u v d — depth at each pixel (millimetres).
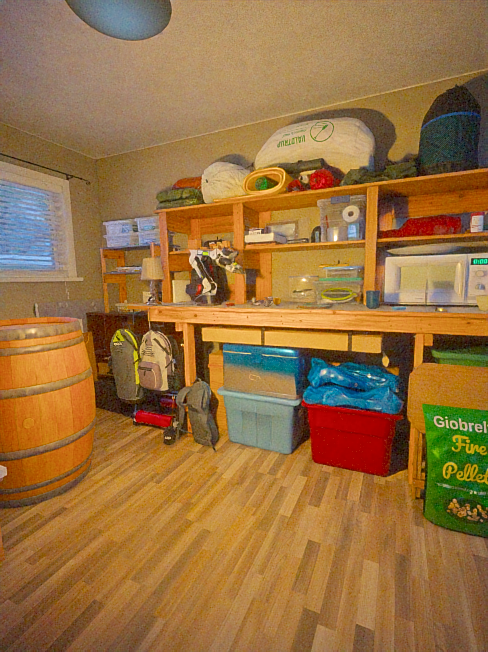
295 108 2505
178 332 3170
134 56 1895
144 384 2347
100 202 3506
